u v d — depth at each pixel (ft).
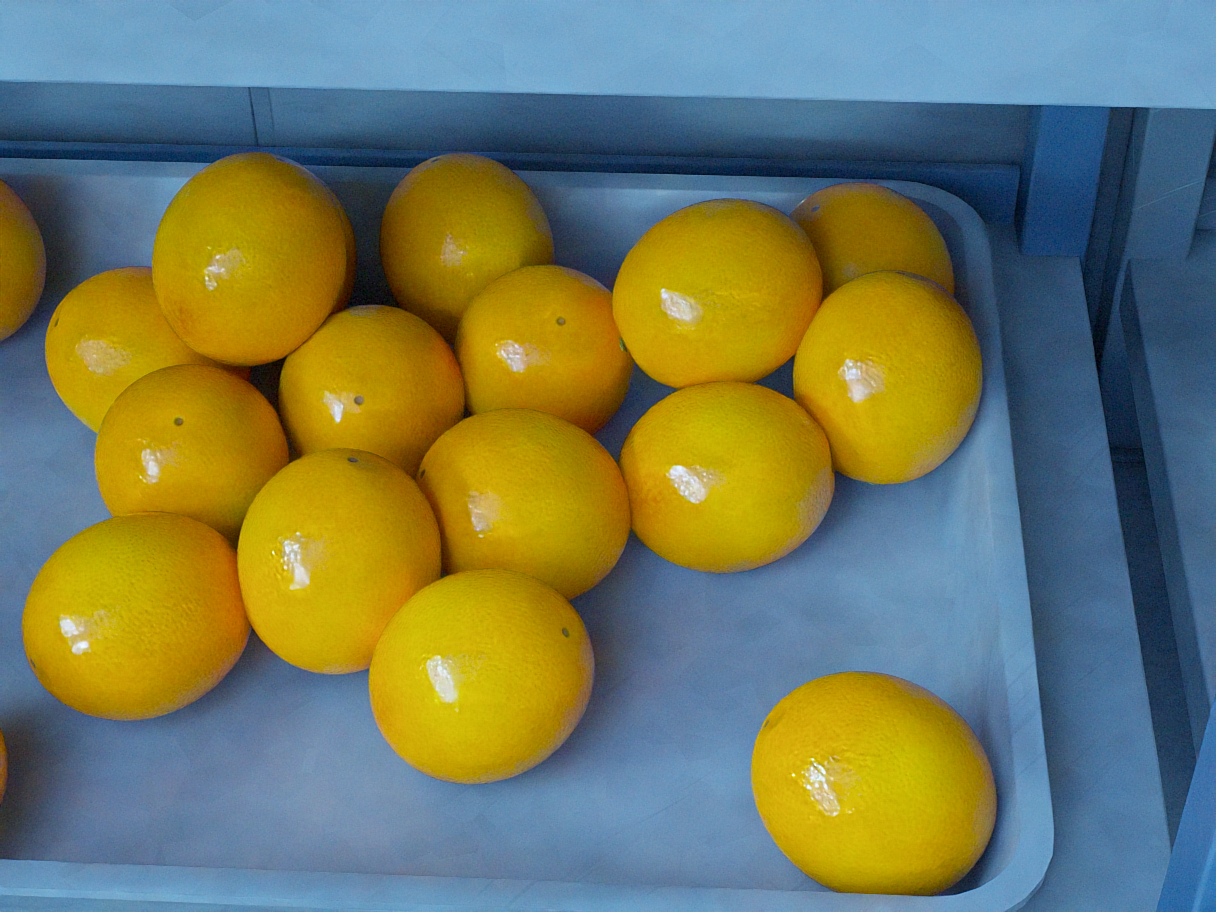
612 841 2.453
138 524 2.497
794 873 2.420
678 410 2.643
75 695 2.463
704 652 2.653
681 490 2.605
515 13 1.360
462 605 2.385
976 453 2.710
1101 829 2.474
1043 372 3.032
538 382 2.733
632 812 2.482
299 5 1.365
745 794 2.498
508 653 2.353
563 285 2.759
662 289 2.670
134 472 2.592
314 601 2.446
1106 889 2.416
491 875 2.422
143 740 2.564
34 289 2.994
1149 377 3.027
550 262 2.974
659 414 2.659
